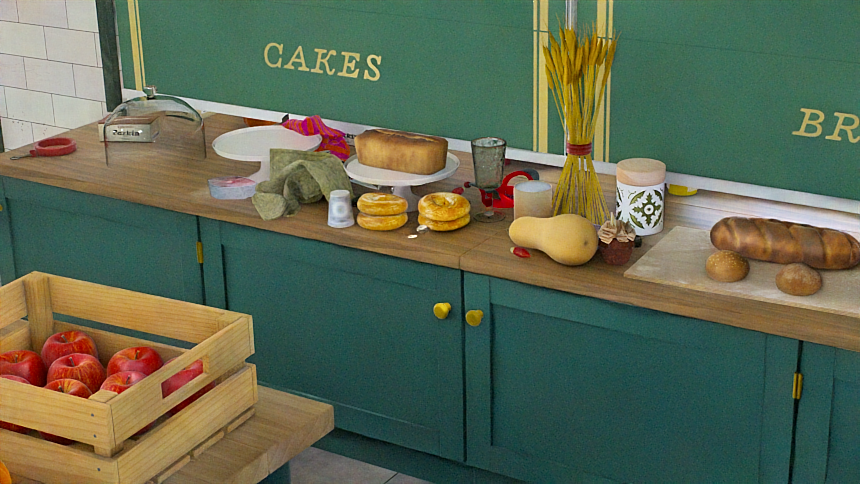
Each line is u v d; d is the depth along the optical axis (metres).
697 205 3.153
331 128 3.470
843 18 2.830
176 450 1.677
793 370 2.582
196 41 3.762
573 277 2.771
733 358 2.649
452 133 3.416
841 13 2.830
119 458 1.583
